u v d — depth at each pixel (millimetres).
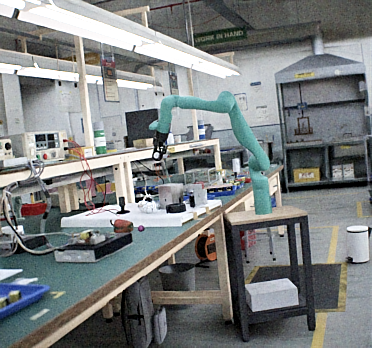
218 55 5347
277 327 2908
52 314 1257
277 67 9262
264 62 9322
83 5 2234
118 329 3157
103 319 3371
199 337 2898
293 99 9188
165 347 2803
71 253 1826
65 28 2364
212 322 3116
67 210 3308
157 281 4178
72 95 3693
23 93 10881
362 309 3001
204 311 3333
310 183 8618
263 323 2999
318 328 2810
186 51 3581
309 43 9042
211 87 9670
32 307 1329
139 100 10130
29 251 2034
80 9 2180
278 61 9244
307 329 2819
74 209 3411
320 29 8944
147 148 3625
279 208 2970
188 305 3420
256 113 9469
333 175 8539
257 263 4392
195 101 2659
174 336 2953
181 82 9834
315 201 7441
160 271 3509
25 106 10944
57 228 2676
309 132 8956
